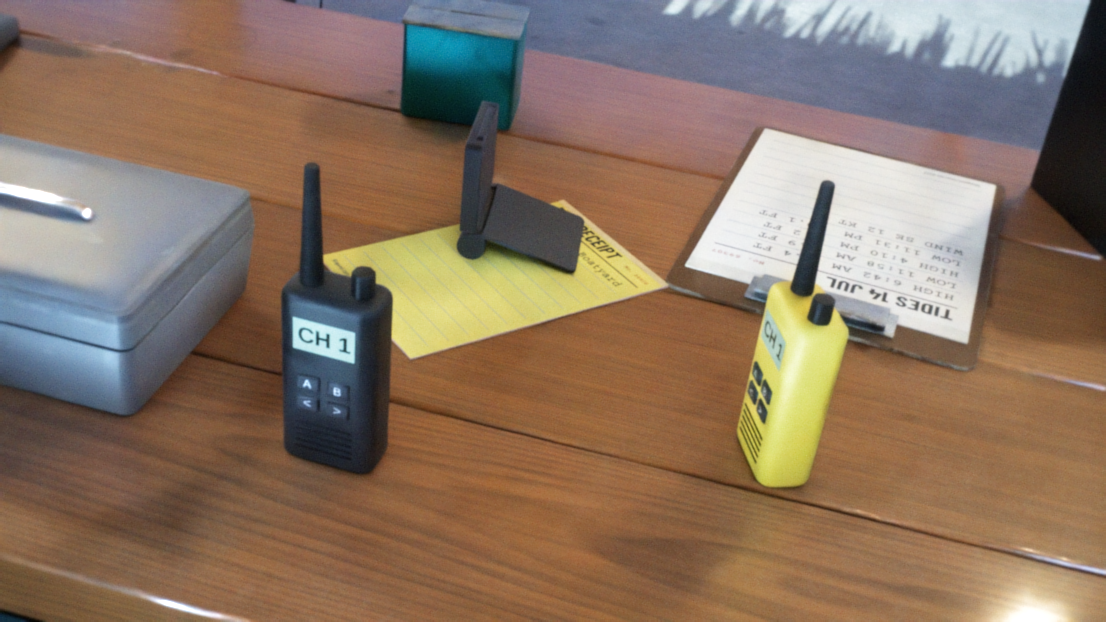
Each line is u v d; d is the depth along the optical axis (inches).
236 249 33.14
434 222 39.26
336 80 47.05
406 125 44.61
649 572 27.76
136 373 29.41
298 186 40.23
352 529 27.90
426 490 29.19
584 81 49.36
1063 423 33.95
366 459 29.02
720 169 44.30
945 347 36.18
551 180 42.35
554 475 30.08
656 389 33.30
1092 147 42.16
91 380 29.57
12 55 45.95
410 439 30.62
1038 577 28.93
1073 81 43.02
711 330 35.87
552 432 31.38
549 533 28.44
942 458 32.15
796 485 30.44
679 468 30.82
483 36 43.17
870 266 39.40
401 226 38.85
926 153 47.18
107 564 26.32
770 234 40.42
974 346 36.38
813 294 29.24
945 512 30.44
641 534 28.73
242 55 48.02
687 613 26.88
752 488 30.54
